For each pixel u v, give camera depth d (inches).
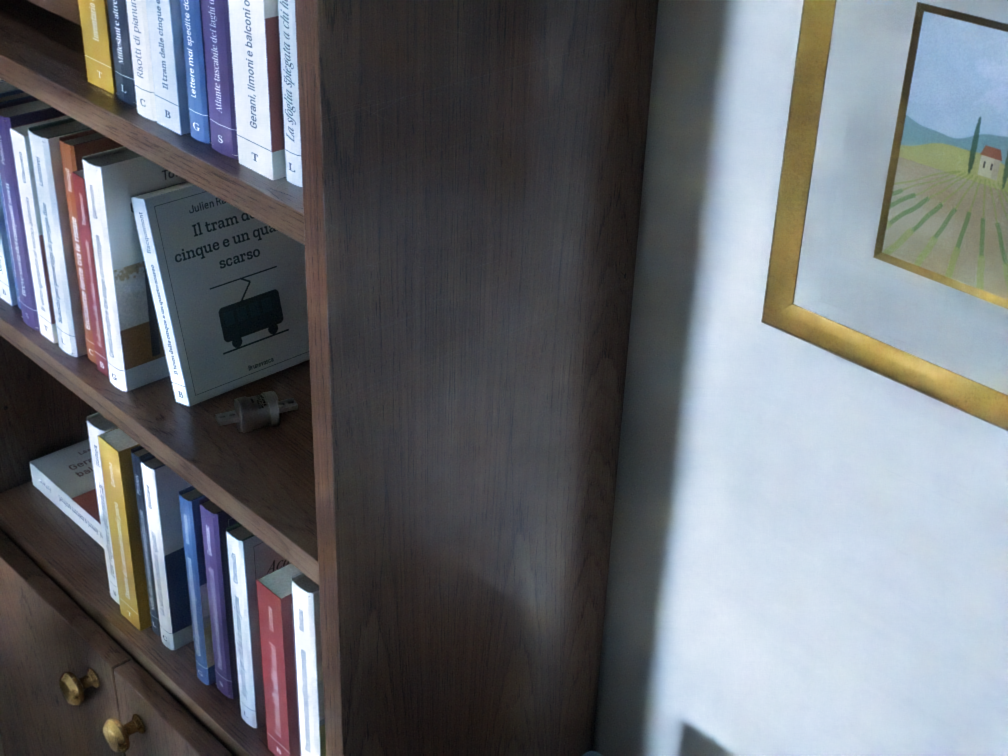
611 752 53.47
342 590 39.85
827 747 44.75
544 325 41.46
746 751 47.70
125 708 52.93
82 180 45.11
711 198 40.77
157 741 51.58
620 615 50.30
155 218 44.82
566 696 50.72
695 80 39.77
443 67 34.72
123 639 53.61
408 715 44.44
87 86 42.38
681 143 40.92
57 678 57.76
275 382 48.79
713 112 39.67
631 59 39.48
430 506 41.10
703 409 43.84
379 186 34.80
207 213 46.05
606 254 42.18
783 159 37.11
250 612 46.90
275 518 42.02
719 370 42.79
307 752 46.95
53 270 48.54
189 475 44.69
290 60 34.74
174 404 47.35
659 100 40.99
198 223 45.89
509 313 40.14
